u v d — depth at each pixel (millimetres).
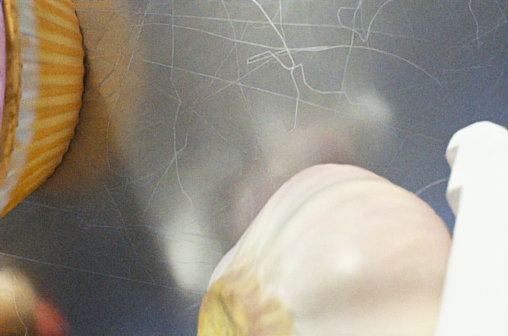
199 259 86
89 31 81
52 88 65
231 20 82
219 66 83
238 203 86
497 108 86
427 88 85
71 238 85
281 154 85
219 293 53
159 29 81
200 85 83
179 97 83
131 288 87
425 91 85
